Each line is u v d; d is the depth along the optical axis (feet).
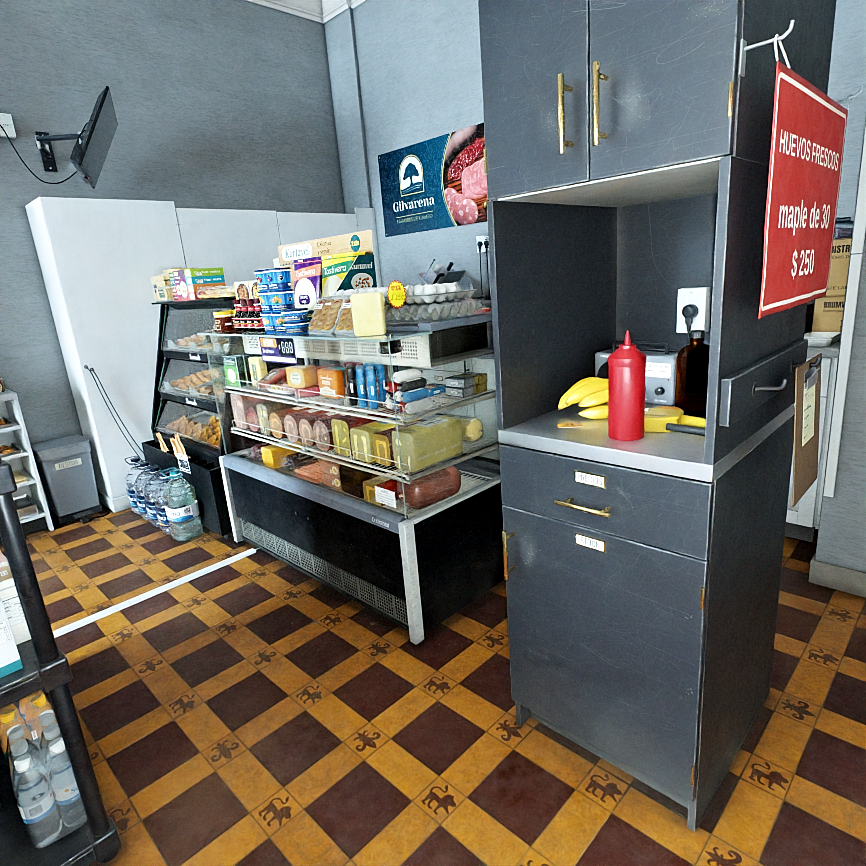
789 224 3.435
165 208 11.798
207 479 9.806
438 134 13.467
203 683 6.453
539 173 3.858
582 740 5.188
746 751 5.031
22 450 10.882
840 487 7.005
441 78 13.020
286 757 5.351
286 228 13.809
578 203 4.850
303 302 8.796
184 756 5.455
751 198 3.364
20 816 4.667
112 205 11.103
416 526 6.513
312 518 7.947
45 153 10.887
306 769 5.201
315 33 14.947
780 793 4.618
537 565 4.743
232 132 13.749
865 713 5.336
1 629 3.871
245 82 13.811
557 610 4.709
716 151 3.088
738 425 3.774
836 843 4.200
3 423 10.477
